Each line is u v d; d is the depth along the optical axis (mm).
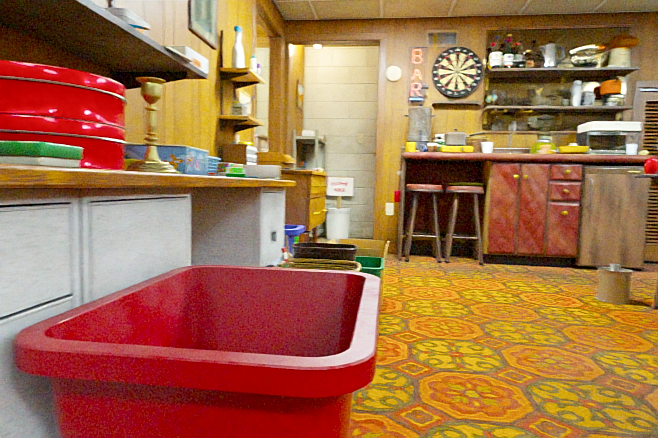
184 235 977
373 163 5468
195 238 1610
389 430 1207
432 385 1488
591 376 1595
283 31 4377
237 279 945
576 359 1752
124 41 1319
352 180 5475
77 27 1209
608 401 1410
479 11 4097
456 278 3255
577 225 3733
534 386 1501
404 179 4326
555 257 3861
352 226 5556
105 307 650
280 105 4346
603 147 3990
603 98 3970
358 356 472
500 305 2532
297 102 5068
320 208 3146
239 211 1582
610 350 1862
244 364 448
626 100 4074
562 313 2401
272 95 4331
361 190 5510
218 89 2768
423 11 4126
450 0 3871
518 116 4209
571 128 4158
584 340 1977
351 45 5404
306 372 440
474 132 4276
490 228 3820
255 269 940
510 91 4202
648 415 1329
